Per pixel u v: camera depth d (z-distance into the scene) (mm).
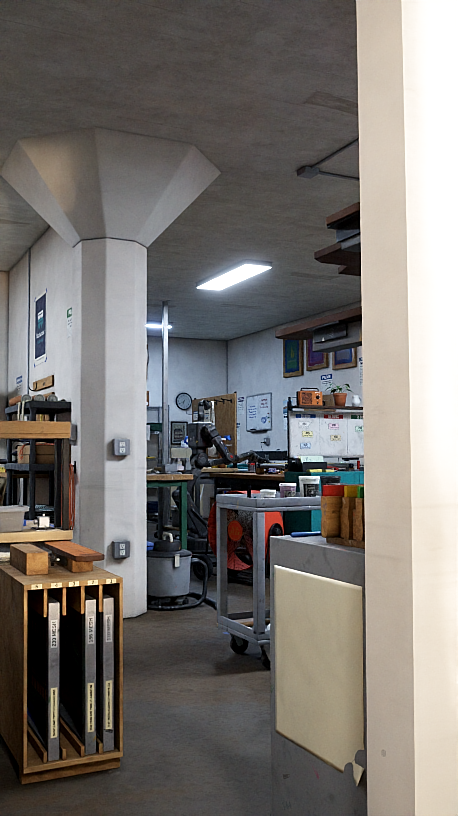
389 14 1575
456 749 1511
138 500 5180
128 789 2472
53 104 4340
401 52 1539
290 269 8295
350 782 1699
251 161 5217
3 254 7600
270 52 3788
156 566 5432
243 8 3407
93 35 3621
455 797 1504
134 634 4626
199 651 4220
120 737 2625
